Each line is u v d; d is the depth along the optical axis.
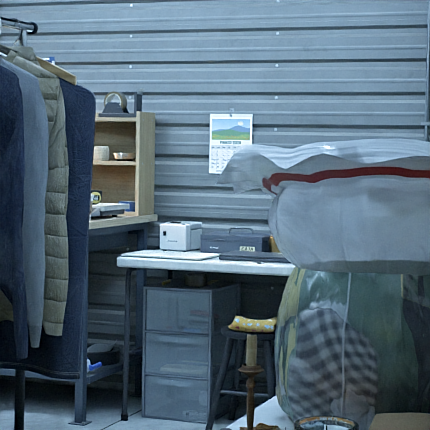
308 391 1.991
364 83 5.403
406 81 5.333
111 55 5.845
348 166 1.889
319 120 5.485
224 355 5.023
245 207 5.629
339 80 5.441
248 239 5.349
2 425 5.112
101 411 5.420
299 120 5.519
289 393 2.017
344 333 1.929
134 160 5.777
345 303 1.942
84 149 3.587
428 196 1.897
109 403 5.594
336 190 1.929
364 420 1.968
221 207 5.671
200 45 5.678
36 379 6.068
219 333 5.284
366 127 5.424
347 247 1.915
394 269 1.926
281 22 5.528
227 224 5.687
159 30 5.753
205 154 5.691
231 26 5.617
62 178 3.471
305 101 5.514
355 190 1.902
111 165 5.822
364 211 1.883
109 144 5.821
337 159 1.876
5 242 3.261
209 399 5.195
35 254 3.382
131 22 5.799
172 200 5.762
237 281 5.664
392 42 5.350
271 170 1.997
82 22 5.890
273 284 5.608
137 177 5.581
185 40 5.704
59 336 3.602
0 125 3.274
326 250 1.938
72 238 3.594
